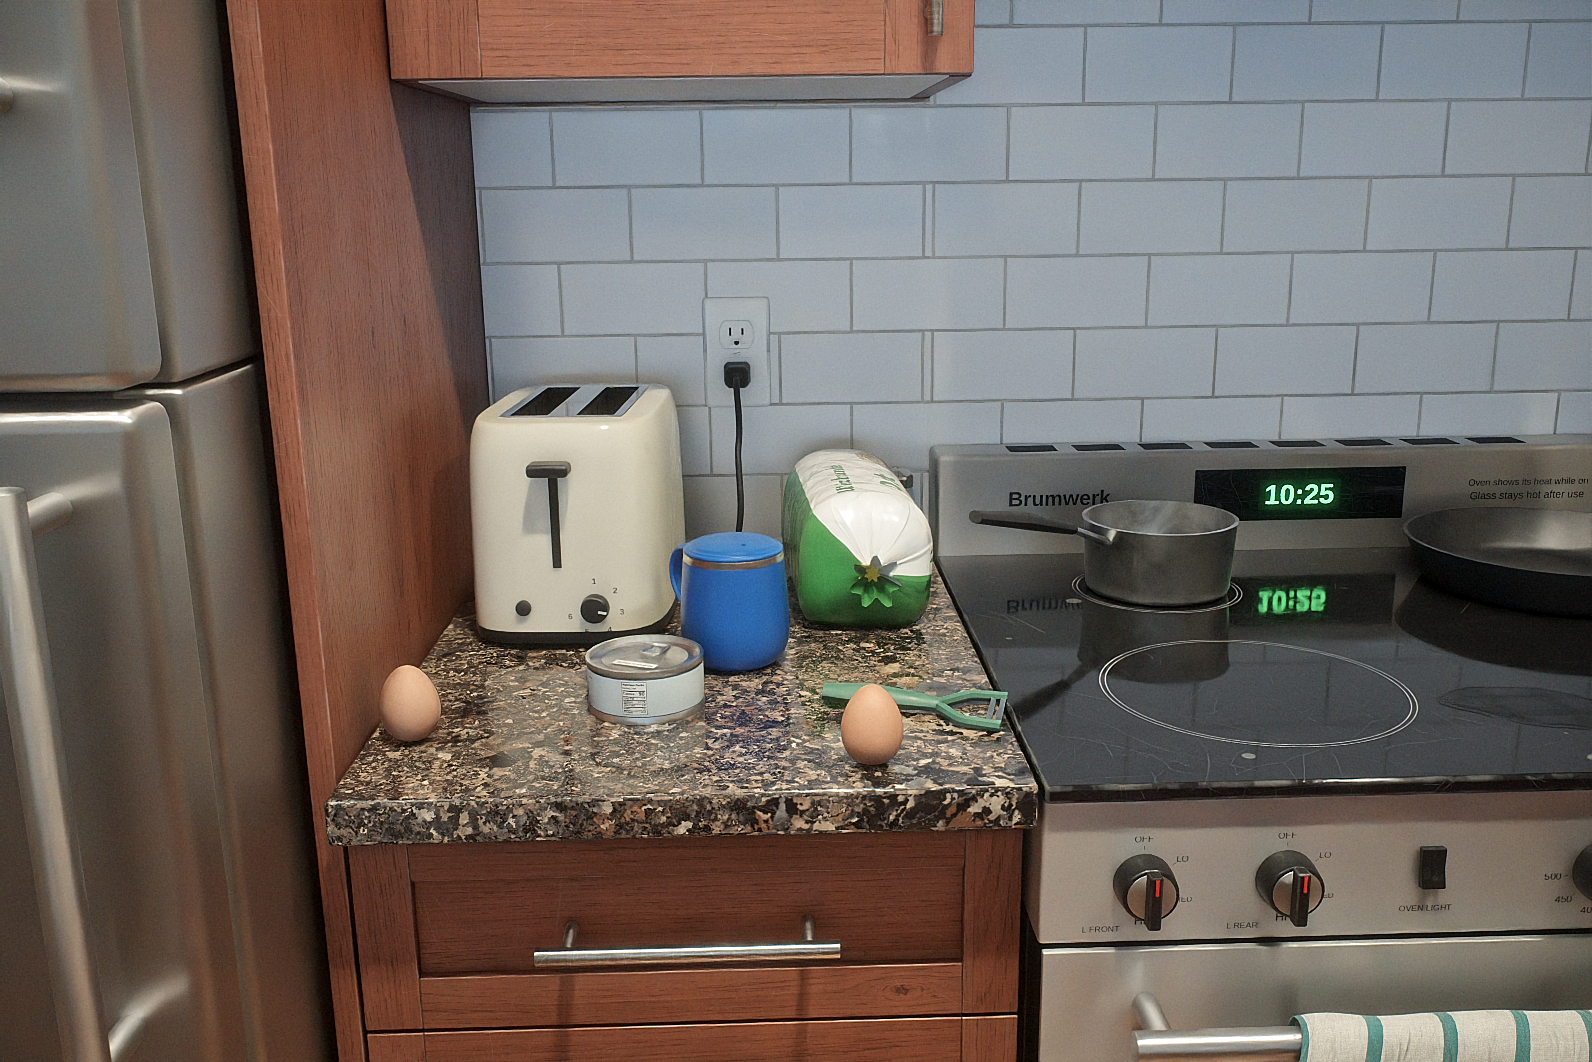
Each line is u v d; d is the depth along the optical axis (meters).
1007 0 1.391
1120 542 1.269
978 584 1.353
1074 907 0.932
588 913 0.965
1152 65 1.410
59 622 0.732
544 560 1.158
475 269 1.417
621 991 0.972
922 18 1.091
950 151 1.425
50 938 0.710
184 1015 0.790
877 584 1.174
